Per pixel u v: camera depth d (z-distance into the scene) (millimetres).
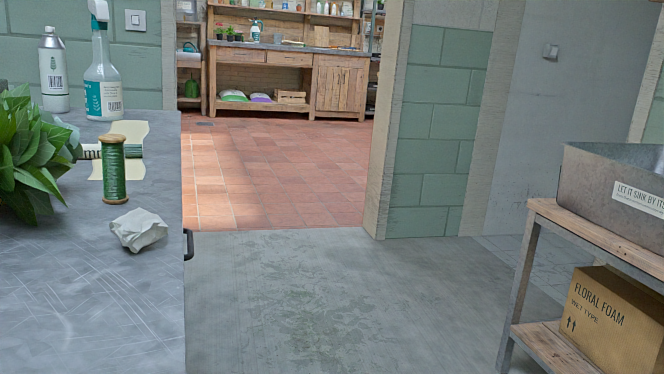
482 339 1997
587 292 1581
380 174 2773
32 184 501
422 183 2847
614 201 1372
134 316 397
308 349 1837
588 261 2838
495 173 2968
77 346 356
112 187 617
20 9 2036
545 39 2779
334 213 3236
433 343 1942
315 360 1780
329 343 1884
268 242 2711
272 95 6845
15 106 645
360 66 6370
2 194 537
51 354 345
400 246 2813
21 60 2094
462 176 2908
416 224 2922
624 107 3090
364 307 2153
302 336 1912
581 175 1481
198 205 3159
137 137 966
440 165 2842
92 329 376
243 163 4200
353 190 3740
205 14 6282
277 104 6222
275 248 2646
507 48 2720
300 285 2289
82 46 2142
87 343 360
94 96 1057
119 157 611
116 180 616
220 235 2745
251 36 6159
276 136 5326
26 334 364
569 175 1528
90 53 2158
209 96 6008
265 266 2439
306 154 4683
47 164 545
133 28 2163
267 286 2254
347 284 2336
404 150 2745
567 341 1658
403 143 2730
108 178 612
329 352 1831
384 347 1889
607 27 2871
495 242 2992
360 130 6072
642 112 1816
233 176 3822
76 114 1130
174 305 417
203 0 6225
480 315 2172
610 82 3000
